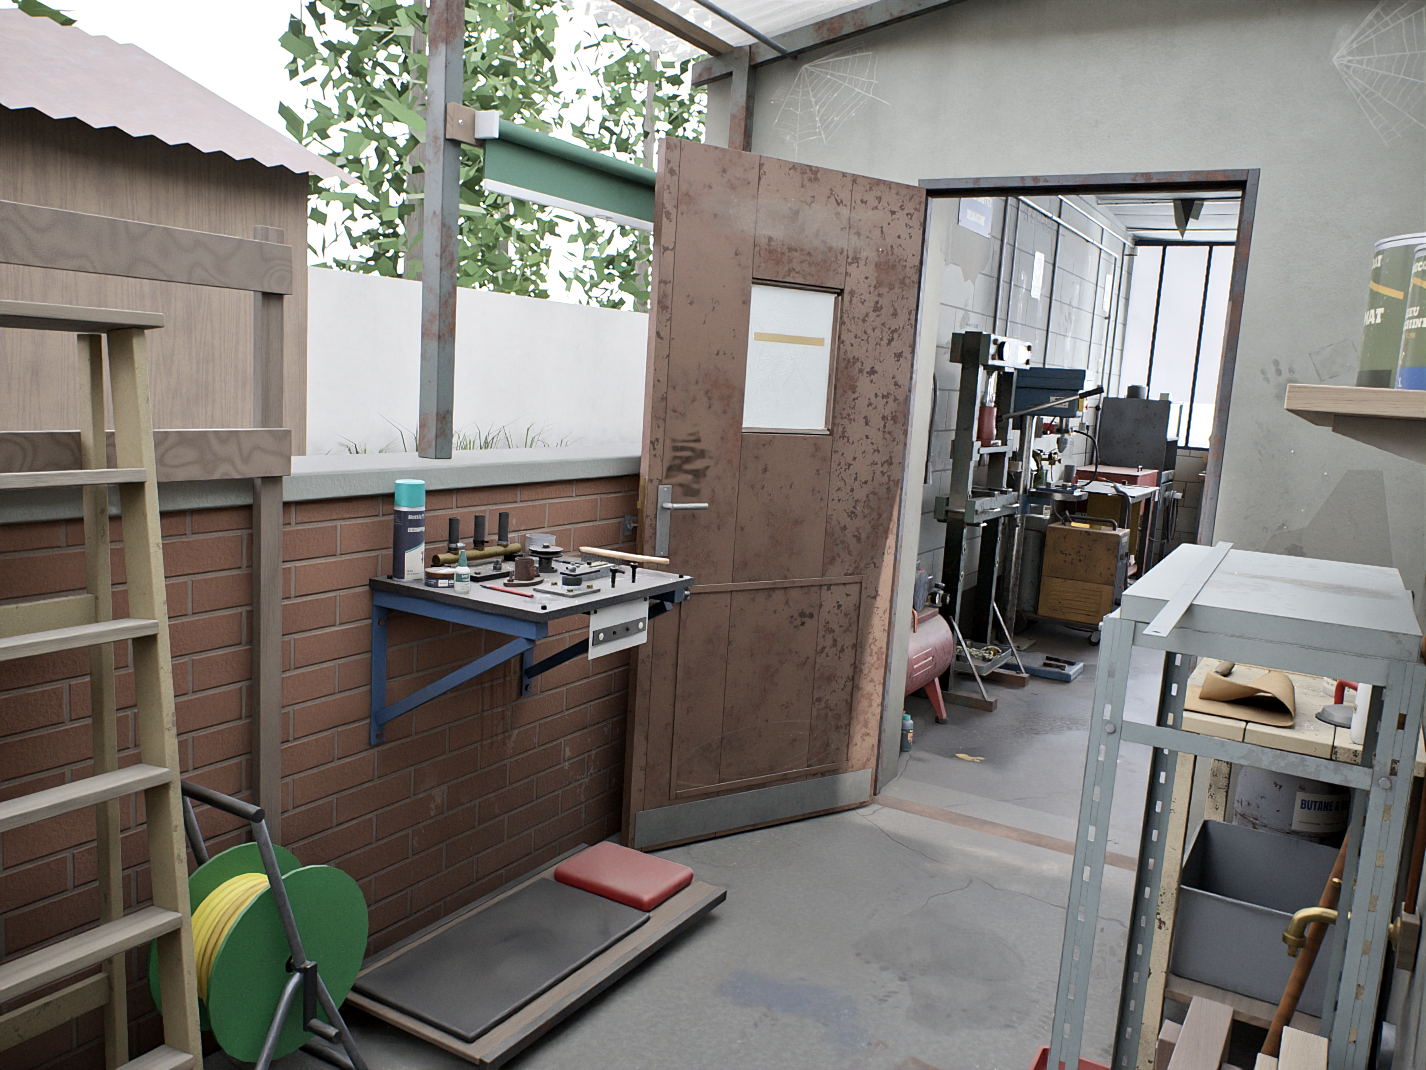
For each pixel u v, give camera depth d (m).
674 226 3.028
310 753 2.372
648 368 3.085
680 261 3.055
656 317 3.043
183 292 5.769
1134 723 1.324
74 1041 1.993
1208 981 2.330
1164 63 3.164
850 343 3.426
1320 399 0.758
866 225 3.389
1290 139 3.026
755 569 3.361
